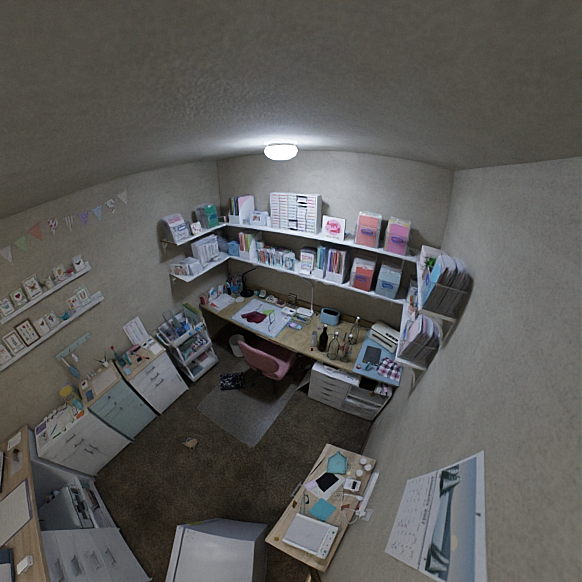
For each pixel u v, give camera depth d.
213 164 2.098
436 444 0.464
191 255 2.273
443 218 1.270
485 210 0.574
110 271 1.427
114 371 1.404
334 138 0.834
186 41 0.095
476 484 0.193
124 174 1.137
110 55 0.076
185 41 0.095
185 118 0.361
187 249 2.197
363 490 0.792
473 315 0.595
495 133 0.208
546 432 0.118
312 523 0.634
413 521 0.279
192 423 1.837
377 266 1.802
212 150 1.119
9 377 0.587
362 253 1.789
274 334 2.117
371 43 0.105
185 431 1.736
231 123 0.503
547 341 0.185
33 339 0.776
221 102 0.305
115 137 0.315
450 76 0.116
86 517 0.520
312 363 2.624
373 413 1.779
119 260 1.489
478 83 0.104
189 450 1.548
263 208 2.141
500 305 0.407
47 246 0.836
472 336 0.557
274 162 1.805
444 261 0.799
